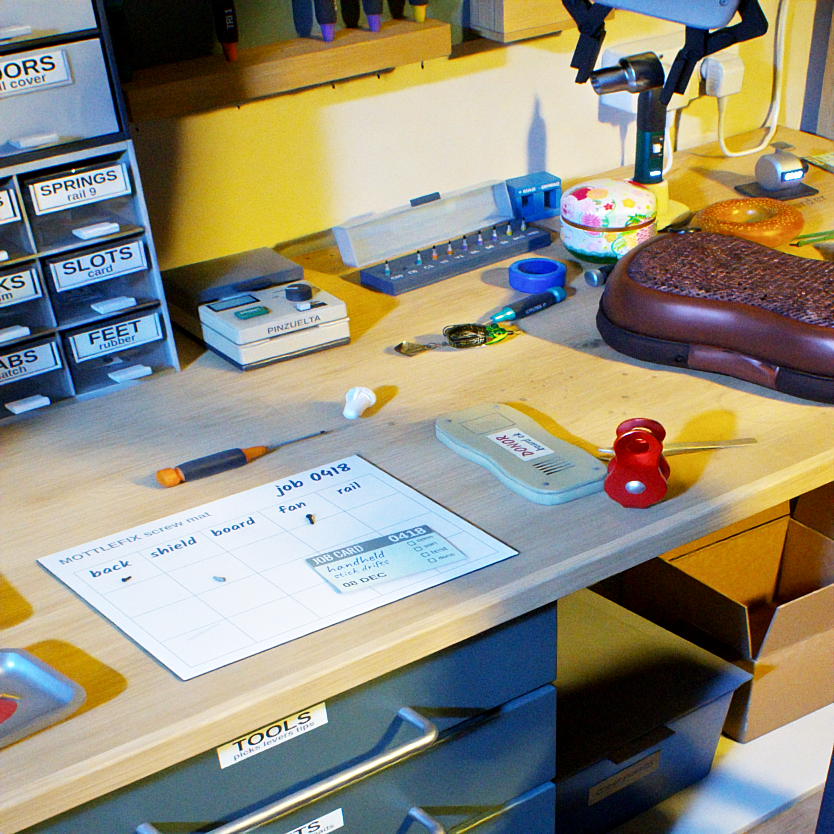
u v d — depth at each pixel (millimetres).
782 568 2156
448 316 1456
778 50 1803
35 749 974
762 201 1593
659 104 1538
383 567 1125
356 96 1499
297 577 1117
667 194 1615
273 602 1093
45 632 1069
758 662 1849
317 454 1258
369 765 1113
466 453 1246
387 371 1370
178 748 994
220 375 1364
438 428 1264
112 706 1007
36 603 1096
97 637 1065
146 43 1321
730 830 1837
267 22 1376
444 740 1221
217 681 1027
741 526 2046
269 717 1029
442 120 1577
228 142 1446
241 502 1196
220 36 1329
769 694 1912
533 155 1677
